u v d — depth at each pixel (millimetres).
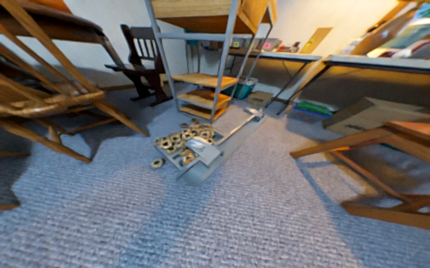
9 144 598
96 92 416
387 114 730
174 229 369
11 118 586
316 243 370
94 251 315
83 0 872
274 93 1610
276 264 324
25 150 575
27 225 347
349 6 811
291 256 340
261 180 546
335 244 372
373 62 605
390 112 715
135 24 1180
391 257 357
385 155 796
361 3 777
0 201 391
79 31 426
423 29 642
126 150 632
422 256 365
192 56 2012
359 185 570
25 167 500
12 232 332
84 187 452
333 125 978
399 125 334
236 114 1158
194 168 181
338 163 689
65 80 328
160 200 436
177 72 2008
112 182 478
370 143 579
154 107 1131
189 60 2022
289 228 397
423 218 309
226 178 539
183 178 181
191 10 383
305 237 380
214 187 498
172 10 410
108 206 406
